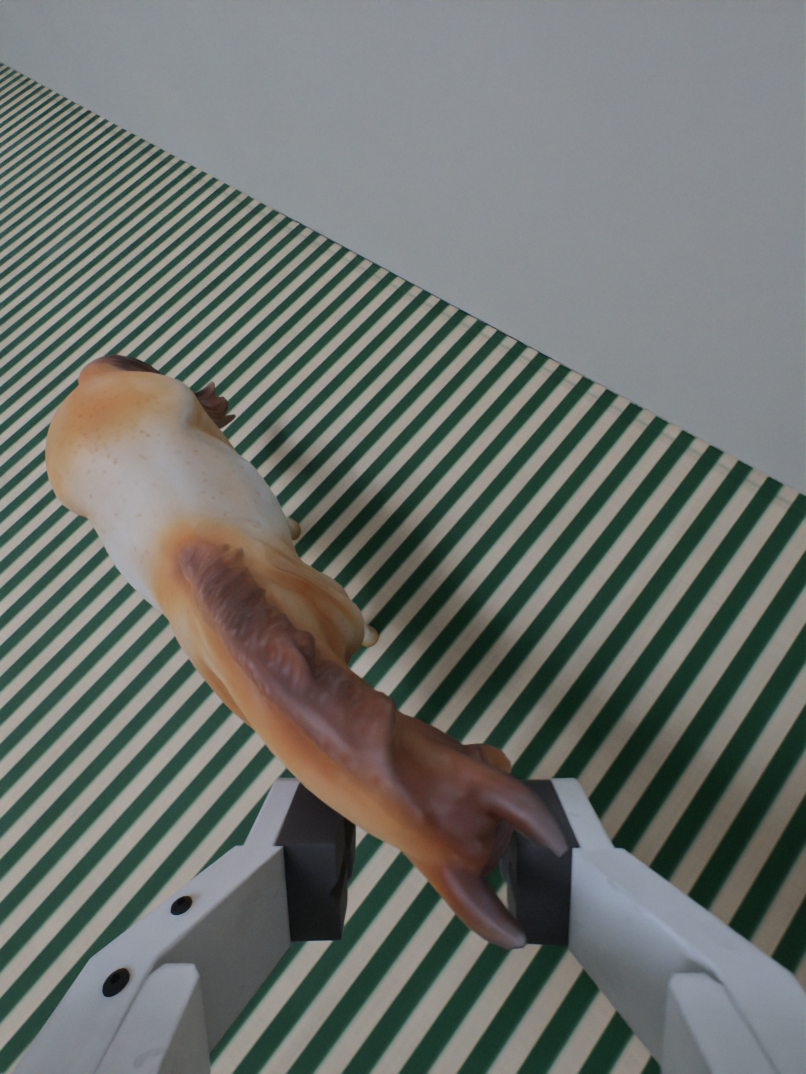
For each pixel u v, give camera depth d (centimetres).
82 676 22.6
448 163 20.2
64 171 38.4
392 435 25.0
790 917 16.0
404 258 27.3
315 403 26.5
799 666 18.6
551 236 19.5
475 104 17.4
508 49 15.2
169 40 26.5
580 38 13.7
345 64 19.9
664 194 15.4
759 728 18.0
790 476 20.6
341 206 27.5
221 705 21.2
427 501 23.4
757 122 12.5
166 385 12.3
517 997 16.2
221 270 31.5
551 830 5.2
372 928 17.5
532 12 14.0
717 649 19.2
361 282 29.3
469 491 23.2
